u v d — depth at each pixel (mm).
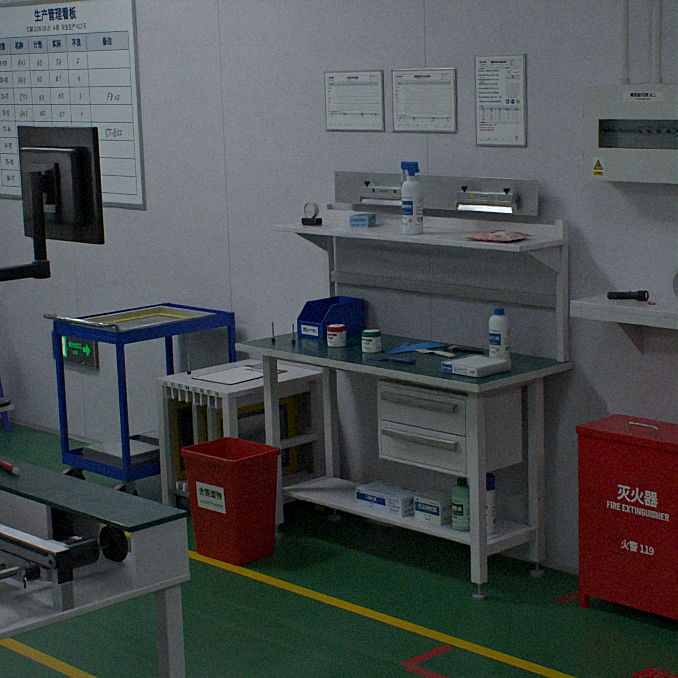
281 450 6233
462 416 5109
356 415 6110
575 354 5272
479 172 5464
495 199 5304
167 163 6751
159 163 6793
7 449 7419
